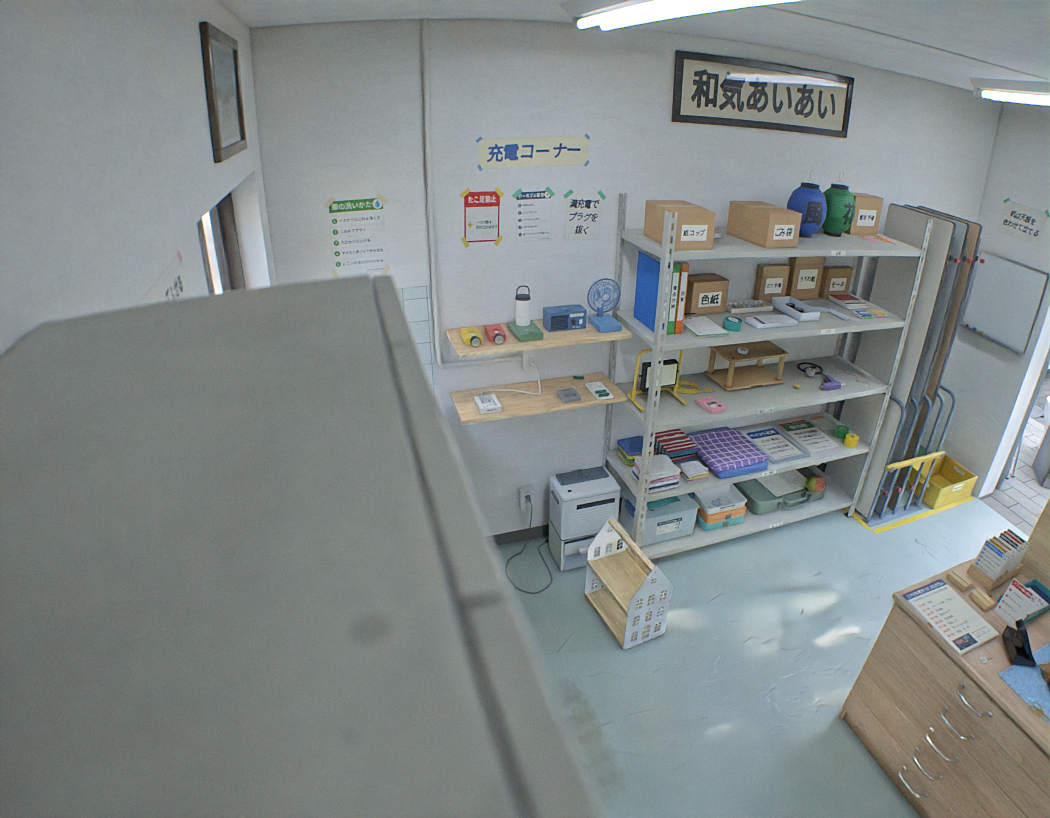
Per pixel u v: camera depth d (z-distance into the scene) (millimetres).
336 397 317
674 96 2399
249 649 172
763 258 2962
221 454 266
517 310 2532
